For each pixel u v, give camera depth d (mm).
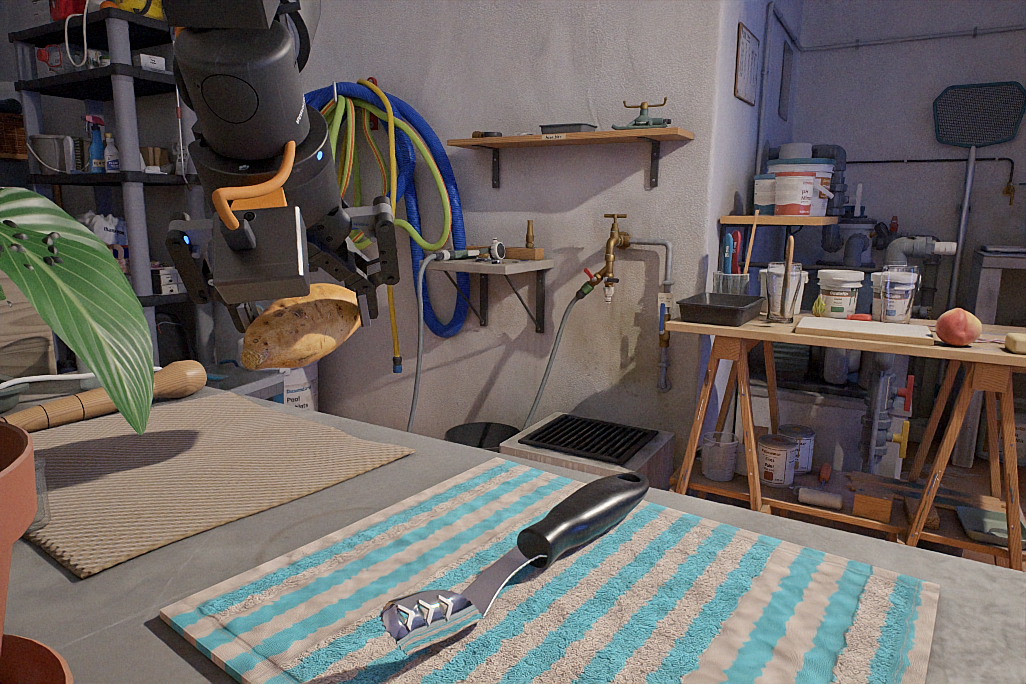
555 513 327
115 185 3561
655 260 2160
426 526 353
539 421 2320
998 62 2797
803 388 2598
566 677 239
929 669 253
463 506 377
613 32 2111
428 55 2481
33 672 225
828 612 281
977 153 2883
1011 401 1373
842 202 2604
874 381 2178
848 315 1715
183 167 3082
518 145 2271
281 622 270
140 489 403
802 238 3295
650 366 2229
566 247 2316
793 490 1718
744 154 2369
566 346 2379
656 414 2245
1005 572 322
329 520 368
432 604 246
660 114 2076
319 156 360
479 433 2522
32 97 3247
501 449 2083
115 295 135
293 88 336
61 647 260
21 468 181
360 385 2938
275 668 243
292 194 359
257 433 501
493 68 2354
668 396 2213
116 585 303
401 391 2816
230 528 358
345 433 503
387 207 422
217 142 340
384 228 417
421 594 249
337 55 2710
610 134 1991
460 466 447
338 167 2774
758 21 2349
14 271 116
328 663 246
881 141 3056
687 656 251
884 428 2169
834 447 2527
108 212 3616
